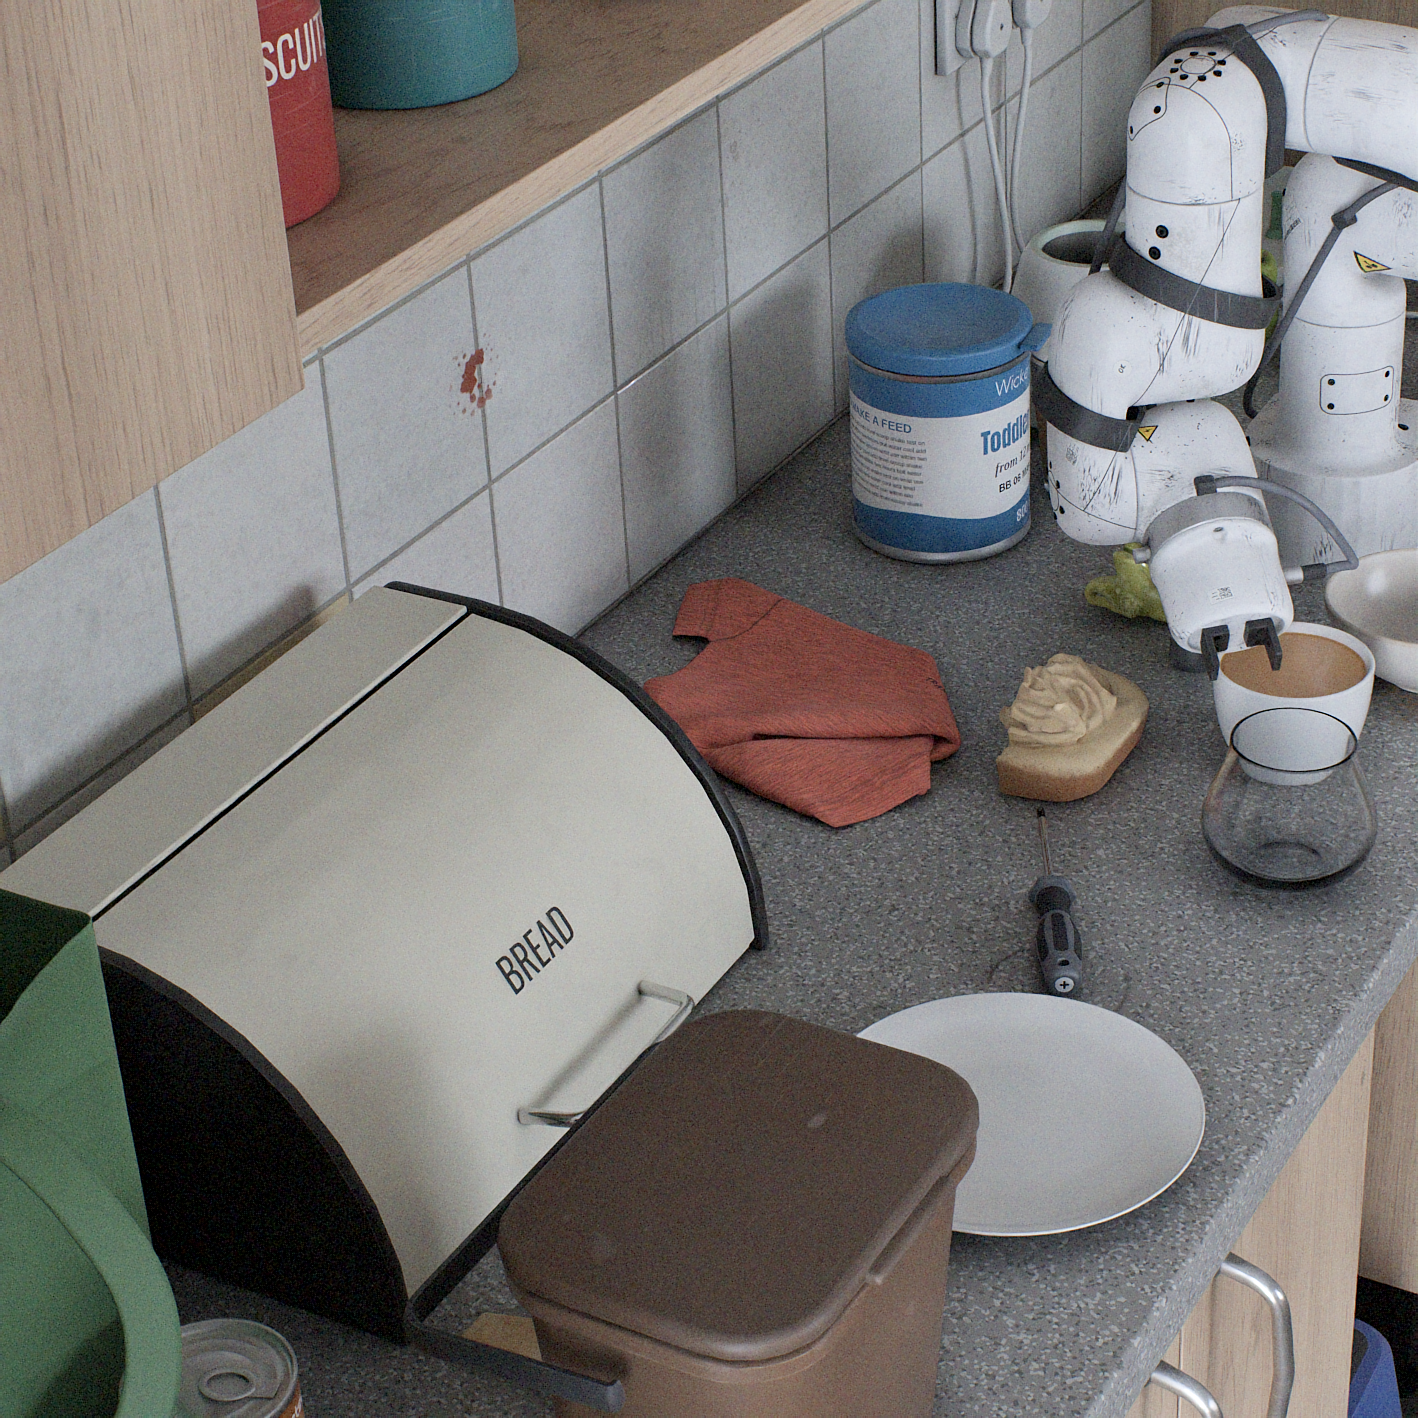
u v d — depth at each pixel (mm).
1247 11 1818
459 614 1718
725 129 2088
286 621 1767
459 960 1533
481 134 1384
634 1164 1296
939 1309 1358
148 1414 1161
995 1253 1508
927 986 1702
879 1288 1276
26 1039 1248
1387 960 1706
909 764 1875
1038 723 1848
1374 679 1964
